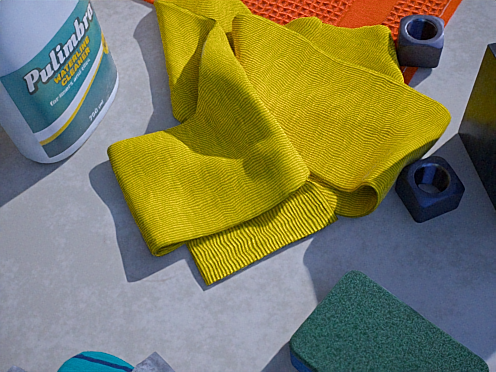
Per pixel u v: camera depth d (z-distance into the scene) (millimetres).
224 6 533
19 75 390
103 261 422
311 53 486
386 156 415
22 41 381
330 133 451
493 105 387
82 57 435
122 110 492
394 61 471
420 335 344
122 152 451
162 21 520
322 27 513
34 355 391
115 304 405
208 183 432
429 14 514
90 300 408
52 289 415
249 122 434
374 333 347
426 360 337
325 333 350
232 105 440
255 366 375
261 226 421
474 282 391
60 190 457
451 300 386
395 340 344
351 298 359
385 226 418
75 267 422
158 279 412
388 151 421
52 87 416
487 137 405
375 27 492
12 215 449
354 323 351
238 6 535
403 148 413
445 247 406
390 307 354
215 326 391
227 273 405
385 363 338
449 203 407
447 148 446
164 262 418
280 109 467
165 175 439
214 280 403
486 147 409
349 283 364
